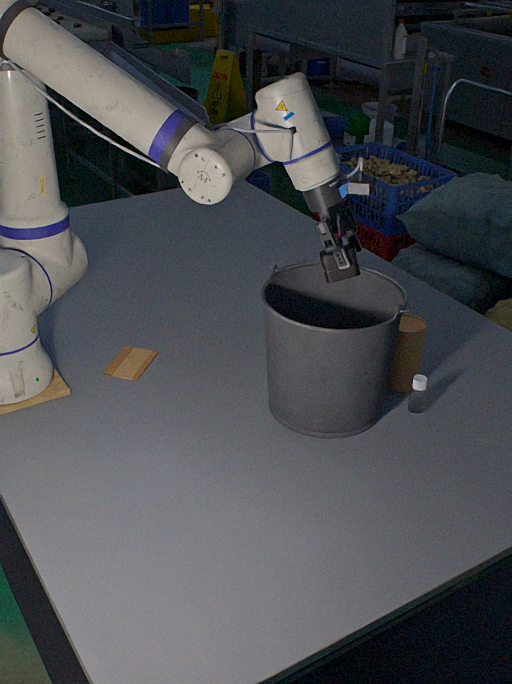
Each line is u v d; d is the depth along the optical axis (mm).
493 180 2966
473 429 1648
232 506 1428
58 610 1216
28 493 1446
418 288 2222
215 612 1219
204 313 2065
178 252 2401
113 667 1130
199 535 1362
